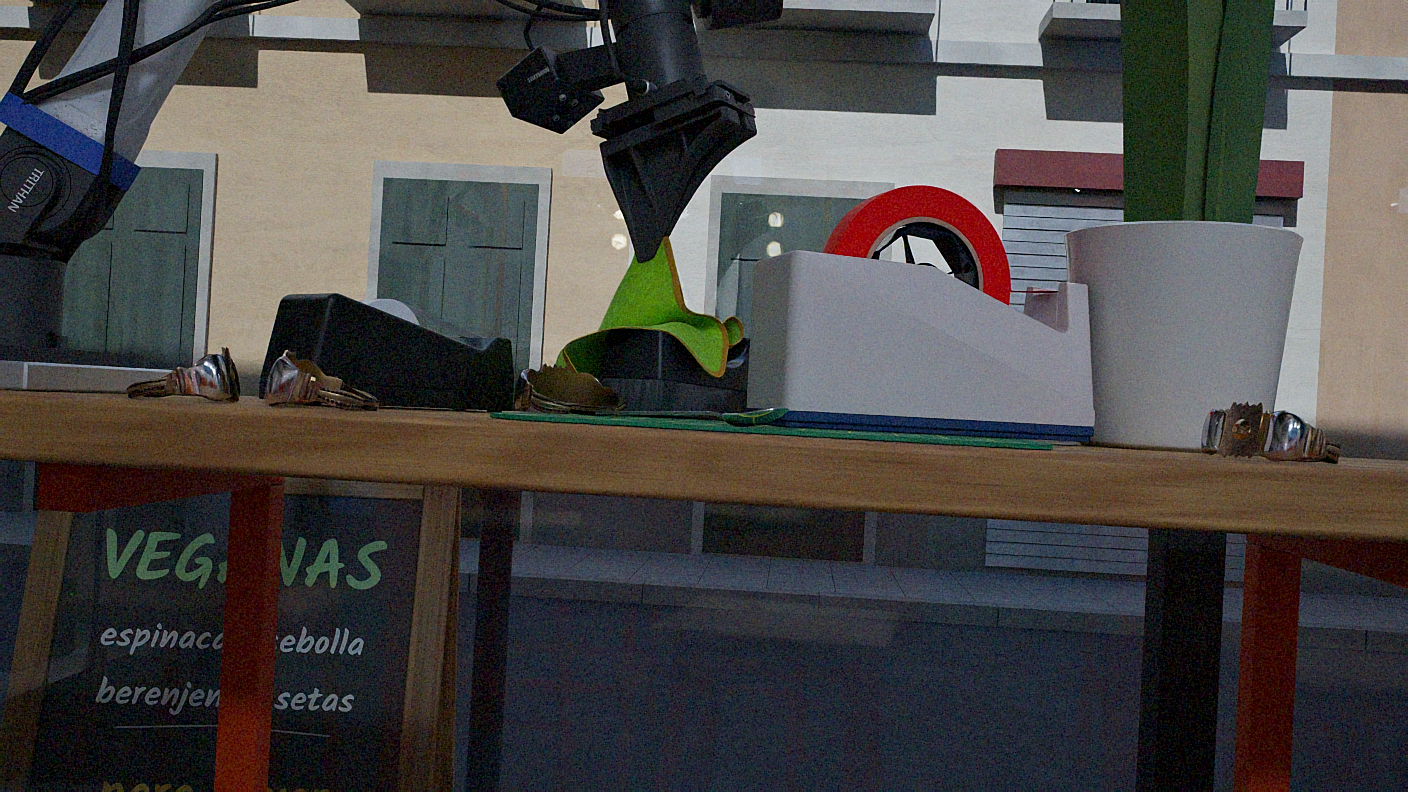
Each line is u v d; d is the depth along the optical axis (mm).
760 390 798
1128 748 4677
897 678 5684
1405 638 7107
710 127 870
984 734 4767
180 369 698
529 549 8705
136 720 1718
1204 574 1108
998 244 822
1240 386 801
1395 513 624
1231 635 7165
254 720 964
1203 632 1107
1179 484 630
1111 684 5809
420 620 1775
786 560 8879
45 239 894
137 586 1761
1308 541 835
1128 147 844
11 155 828
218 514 1795
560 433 649
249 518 966
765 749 4394
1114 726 5006
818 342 758
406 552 1804
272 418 658
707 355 886
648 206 910
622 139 898
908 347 775
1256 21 830
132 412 663
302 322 786
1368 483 624
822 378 759
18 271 833
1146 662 1153
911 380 776
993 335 796
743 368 939
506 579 2674
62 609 1745
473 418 671
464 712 4672
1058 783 4176
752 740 4502
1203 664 1107
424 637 1770
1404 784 4394
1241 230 788
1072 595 7891
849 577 8163
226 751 965
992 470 636
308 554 1792
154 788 1698
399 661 1766
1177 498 630
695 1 931
